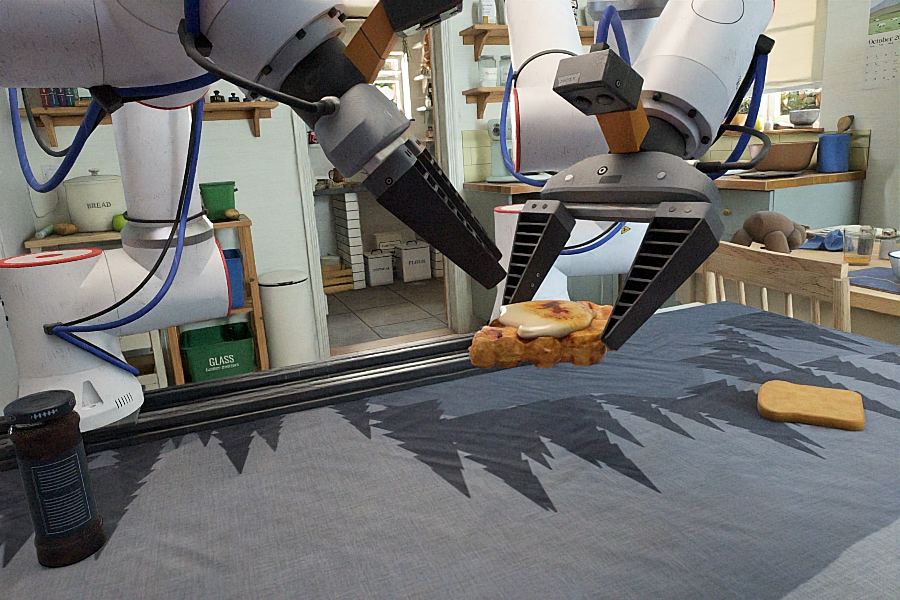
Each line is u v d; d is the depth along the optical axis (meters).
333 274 5.060
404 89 5.658
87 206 2.641
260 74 0.338
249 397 0.854
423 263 5.395
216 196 2.929
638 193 0.413
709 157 3.545
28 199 2.779
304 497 0.648
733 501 0.595
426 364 0.935
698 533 0.551
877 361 0.920
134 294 0.728
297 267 3.352
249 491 0.666
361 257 5.146
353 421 0.824
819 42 2.908
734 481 0.629
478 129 3.608
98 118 0.433
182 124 0.767
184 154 0.777
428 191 0.336
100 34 0.380
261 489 0.669
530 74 0.598
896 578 0.483
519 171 0.588
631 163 0.426
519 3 0.689
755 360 0.953
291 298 3.082
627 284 0.383
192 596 0.510
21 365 0.750
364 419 0.828
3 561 0.572
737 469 0.651
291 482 0.679
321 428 0.809
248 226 2.822
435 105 3.586
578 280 3.411
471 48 3.497
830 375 0.879
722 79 0.436
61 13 0.366
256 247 3.248
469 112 3.566
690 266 0.380
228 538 0.586
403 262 5.326
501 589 0.497
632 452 0.699
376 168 0.328
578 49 0.622
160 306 0.798
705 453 0.687
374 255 5.234
